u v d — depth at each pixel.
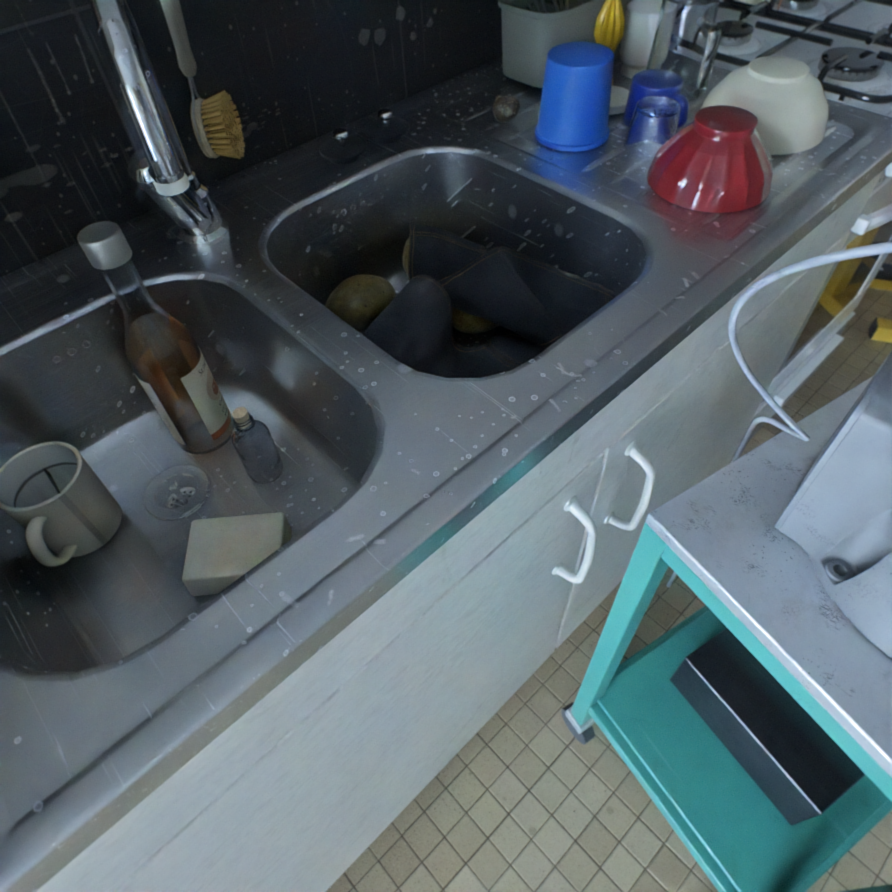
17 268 0.696
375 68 0.867
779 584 0.537
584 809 1.085
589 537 0.714
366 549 0.454
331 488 0.683
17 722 0.390
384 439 0.521
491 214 0.863
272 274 0.672
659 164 0.740
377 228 0.859
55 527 0.597
